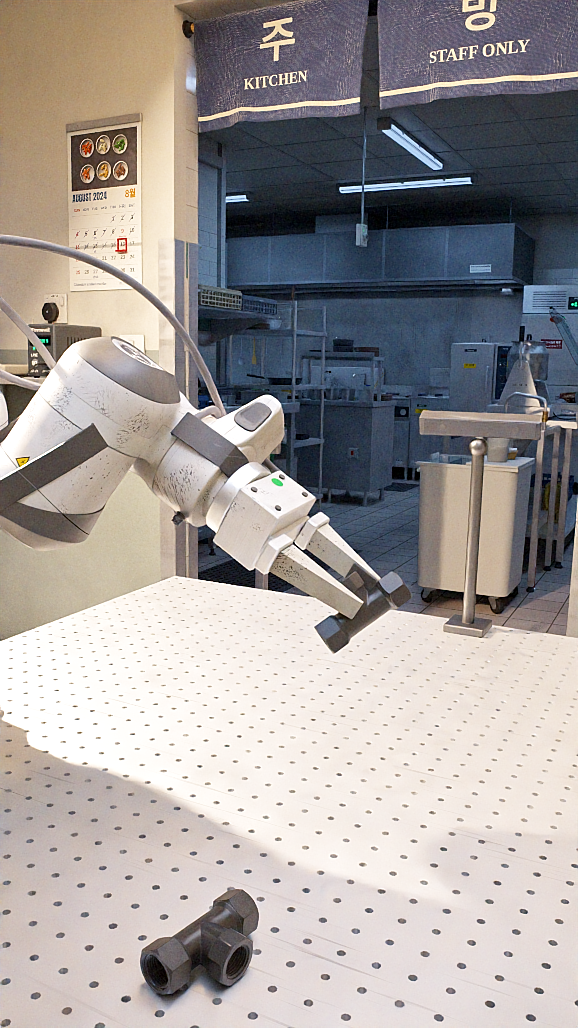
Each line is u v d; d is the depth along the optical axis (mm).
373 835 682
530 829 694
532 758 823
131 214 2277
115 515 2467
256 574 3161
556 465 4752
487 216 8538
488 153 6028
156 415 660
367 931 563
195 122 2268
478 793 753
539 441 4251
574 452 7739
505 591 3951
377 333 9264
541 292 7654
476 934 561
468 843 672
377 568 4854
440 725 897
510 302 8570
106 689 978
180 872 626
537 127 5333
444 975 522
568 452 4808
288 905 590
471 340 8811
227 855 650
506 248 7531
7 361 2567
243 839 673
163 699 953
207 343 6029
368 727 890
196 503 704
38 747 826
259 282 8694
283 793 748
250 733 870
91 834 674
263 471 715
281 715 916
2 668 1037
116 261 2323
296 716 914
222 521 706
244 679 1020
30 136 2398
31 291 2482
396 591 683
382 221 8849
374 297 9215
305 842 670
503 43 1818
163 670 1044
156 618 1256
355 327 9369
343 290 9225
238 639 1168
